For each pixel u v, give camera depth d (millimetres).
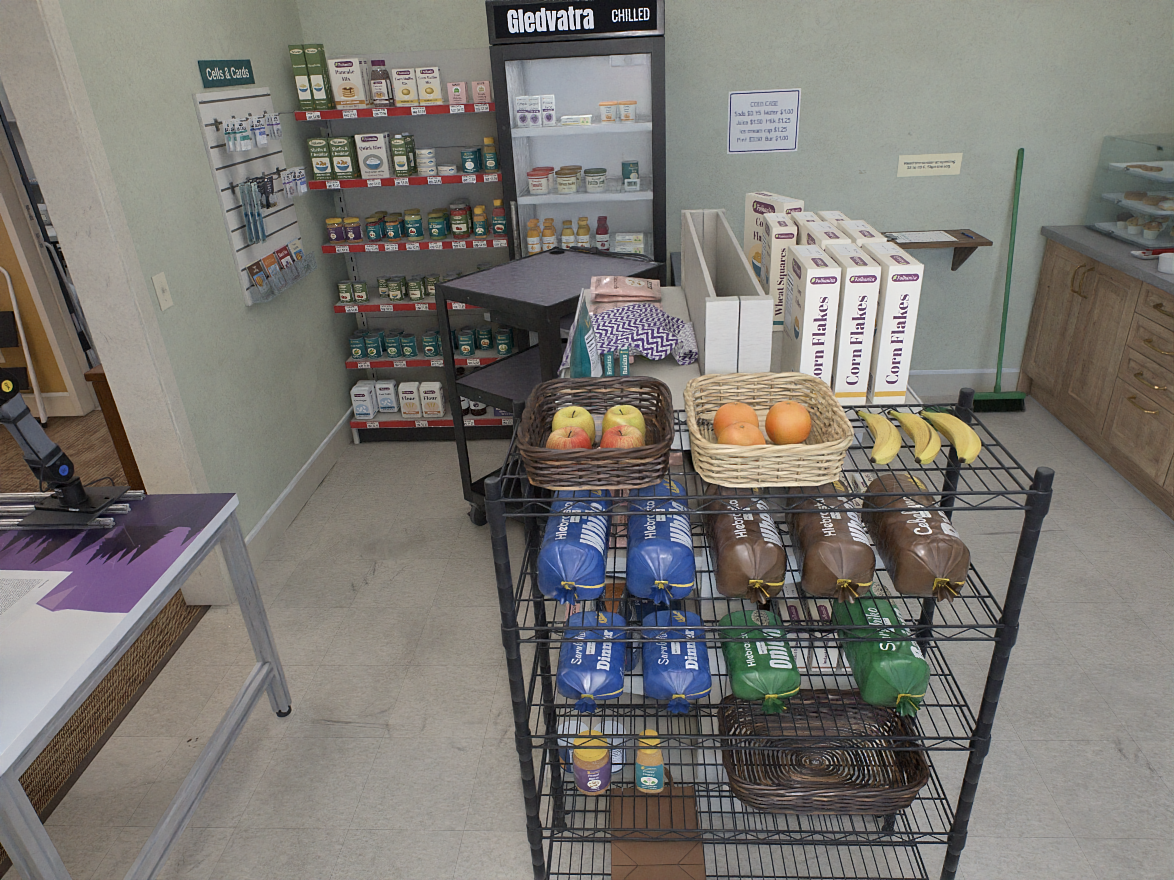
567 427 1262
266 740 2322
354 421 4024
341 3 3609
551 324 2547
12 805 1355
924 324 4156
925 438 1253
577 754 1573
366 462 3919
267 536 3215
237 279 3041
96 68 2273
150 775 2226
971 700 2332
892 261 1413
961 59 3589
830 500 1417
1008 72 3603
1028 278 4020
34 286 4291
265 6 3315
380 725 2354
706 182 3886
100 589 1736
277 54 3417
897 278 1394
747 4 3532
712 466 1200
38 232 4315
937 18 3520
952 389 4300
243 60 3109
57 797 2168
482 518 3332
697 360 1763
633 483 1213
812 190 3878
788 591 1873
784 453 1161
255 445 3155
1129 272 3185
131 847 2020
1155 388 3050
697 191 3907
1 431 4487
